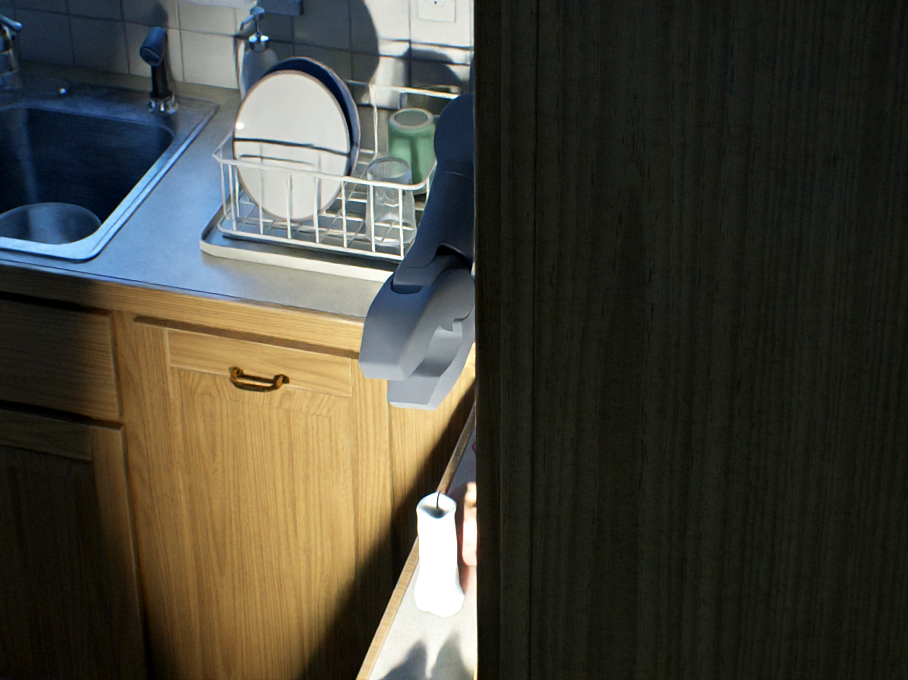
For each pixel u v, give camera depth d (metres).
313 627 2.792
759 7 0.811
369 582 2.717
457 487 2.049
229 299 2.545
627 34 0.835
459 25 2.944
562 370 0.924
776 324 0.877
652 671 0.991
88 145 3.060
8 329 2.709
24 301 2.684
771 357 0.885
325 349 2.568
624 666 0.996
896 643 0.936
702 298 0.883
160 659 2.944
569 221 0.886
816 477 0.907
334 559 2.720
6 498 2.862
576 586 0.982
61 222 2.992
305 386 2.593
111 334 2.662
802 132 0.830
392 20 2.975
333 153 2.639
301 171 2.564
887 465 0.893
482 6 0.872
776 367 0.887
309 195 2.659
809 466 0.906
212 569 2.801
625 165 0.864
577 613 0.989
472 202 1.744
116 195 3.082
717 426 0.912
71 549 2.869
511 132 0.874
